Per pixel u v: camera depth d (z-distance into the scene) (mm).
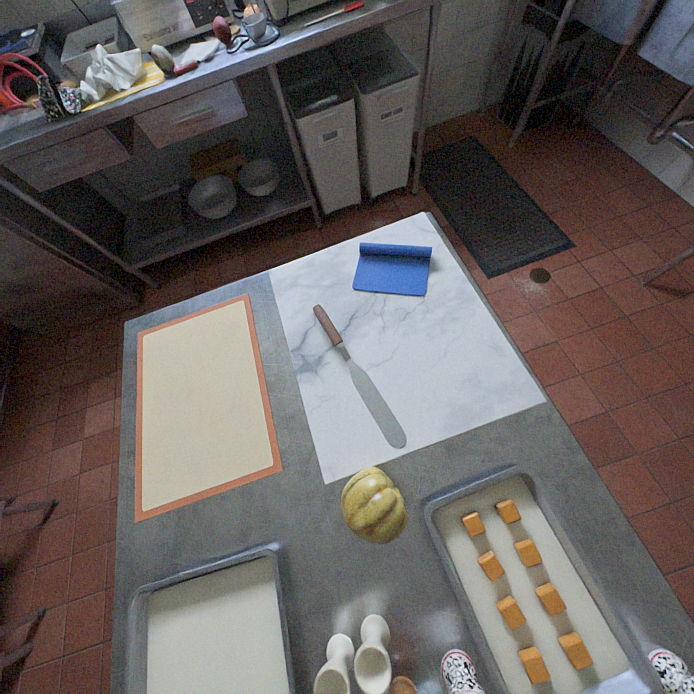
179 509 419
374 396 410
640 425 1139
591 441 1142
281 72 1368
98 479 1387
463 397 393
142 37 1031
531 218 1612
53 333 1724
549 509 336
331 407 415
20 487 1431
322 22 981
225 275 1787
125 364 536
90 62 1051
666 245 1425
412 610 335
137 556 402
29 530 1338
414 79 1214
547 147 1807
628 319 1311
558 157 1761
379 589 347
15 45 1006
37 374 1701
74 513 1340
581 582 319
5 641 1172
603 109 1731
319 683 286
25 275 1327
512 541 342
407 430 387
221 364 503
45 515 1355
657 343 1250
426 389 405
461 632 321
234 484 419
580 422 1175
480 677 305
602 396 1200
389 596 343
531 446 383
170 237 1610
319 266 522
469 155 1867
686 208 1490
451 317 443
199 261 1869
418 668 315
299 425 442
